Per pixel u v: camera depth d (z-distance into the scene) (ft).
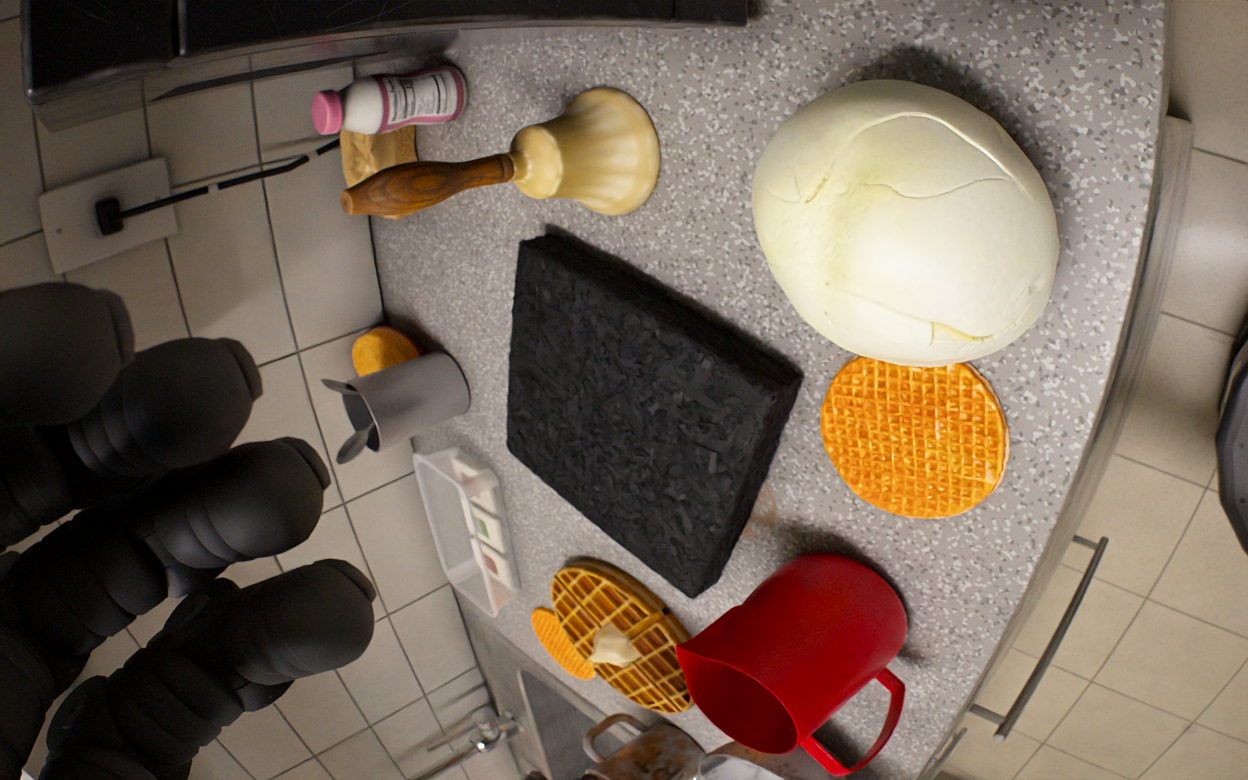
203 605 0.233
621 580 1.793
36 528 0.173
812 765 1.392
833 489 1.220
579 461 1.580
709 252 1.203
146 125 1.423
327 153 1.869
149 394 0.168
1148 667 3.687
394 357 2.079
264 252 1.840
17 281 1.274
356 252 2.074
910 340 0.682
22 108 1.111
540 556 2.142
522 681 2.866
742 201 1.111
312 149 1.827
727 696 1.225
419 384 1.902
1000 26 0.708
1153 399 3.242
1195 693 3.429
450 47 1.206
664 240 1.264
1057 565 2.052
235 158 1.659
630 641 1.855
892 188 0.613
